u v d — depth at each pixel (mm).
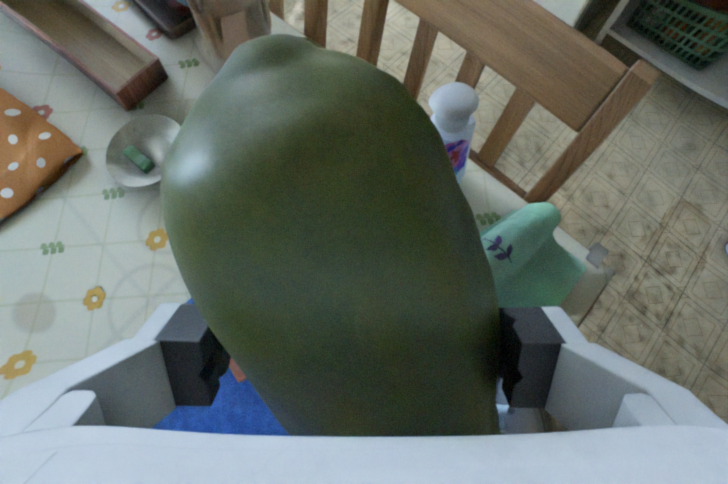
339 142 59
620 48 1566
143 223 479
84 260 459
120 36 546
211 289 65
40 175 483
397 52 1487
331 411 75
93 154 508
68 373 70
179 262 69
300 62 67
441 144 72
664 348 1158
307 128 58
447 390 78
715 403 1110
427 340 71
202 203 60
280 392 75
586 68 455
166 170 67
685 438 52
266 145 58
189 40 579
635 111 1456
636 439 52
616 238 1273
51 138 496
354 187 59
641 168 1370
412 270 66
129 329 436
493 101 1432
